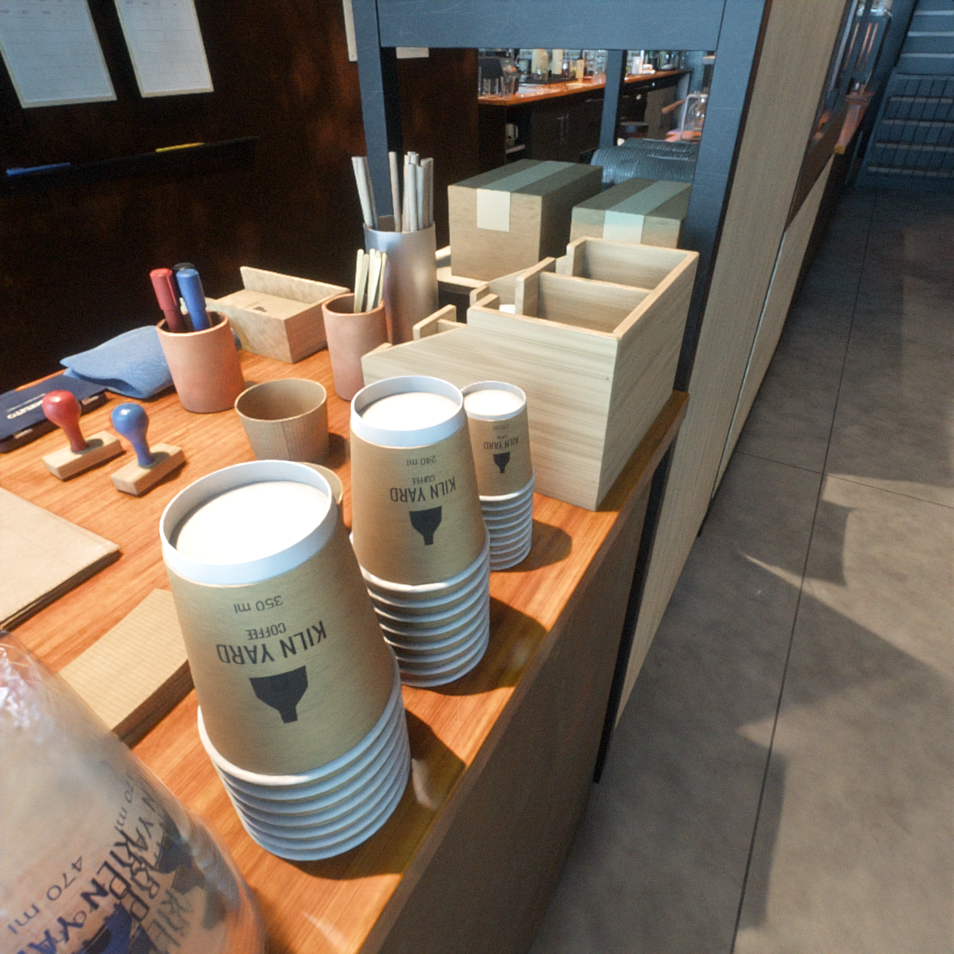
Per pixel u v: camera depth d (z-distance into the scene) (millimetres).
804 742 1344
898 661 1516
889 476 2146
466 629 353
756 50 542
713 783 1271
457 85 2753
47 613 411
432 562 312
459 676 369
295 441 516
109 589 429
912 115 6267
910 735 1357
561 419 466
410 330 687
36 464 552
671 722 1383
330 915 271
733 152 588
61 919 153
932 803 1238
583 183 878
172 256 1800
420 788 316
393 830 300
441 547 309
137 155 1615
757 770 1293
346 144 2271
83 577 437
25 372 1545
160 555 457
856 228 4836
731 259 789
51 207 1490
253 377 691
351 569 236
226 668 219
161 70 1590
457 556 318
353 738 256
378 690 264
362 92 743
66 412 512
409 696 360
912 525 1933
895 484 2108
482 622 371
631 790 1259
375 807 294
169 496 514
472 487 314
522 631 399
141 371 640
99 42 1479
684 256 571
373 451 282
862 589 1712
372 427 277
